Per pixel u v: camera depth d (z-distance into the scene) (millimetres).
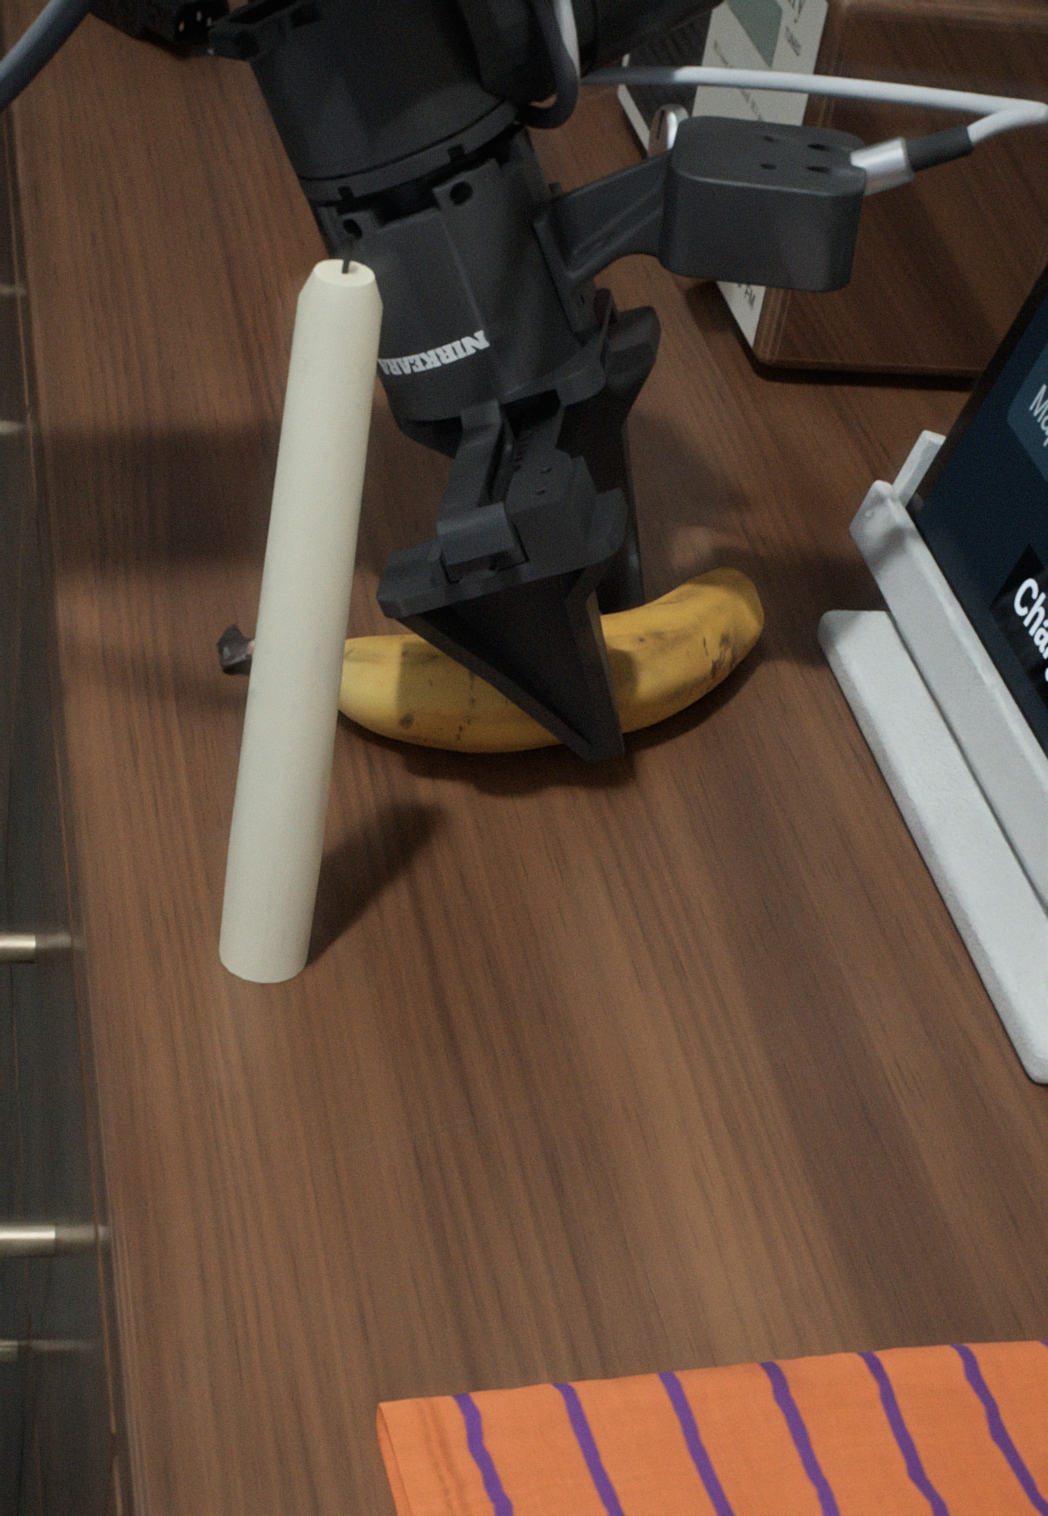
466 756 732
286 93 645
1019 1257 605
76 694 730
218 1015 633
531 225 665
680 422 905
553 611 689
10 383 1021
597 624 687
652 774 737
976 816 721
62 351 885
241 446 851
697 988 666
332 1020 637
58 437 840
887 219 901
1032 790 699
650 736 752
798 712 772
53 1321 748
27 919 885
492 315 666
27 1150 877
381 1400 546
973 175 895
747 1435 543
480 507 635
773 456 894
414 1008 645
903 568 786
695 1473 536
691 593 760
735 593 768
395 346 677
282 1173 594
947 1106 643
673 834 716
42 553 819
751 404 922
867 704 761
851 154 660
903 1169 623
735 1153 620
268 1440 534
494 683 697
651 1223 598
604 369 694
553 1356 562
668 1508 529
